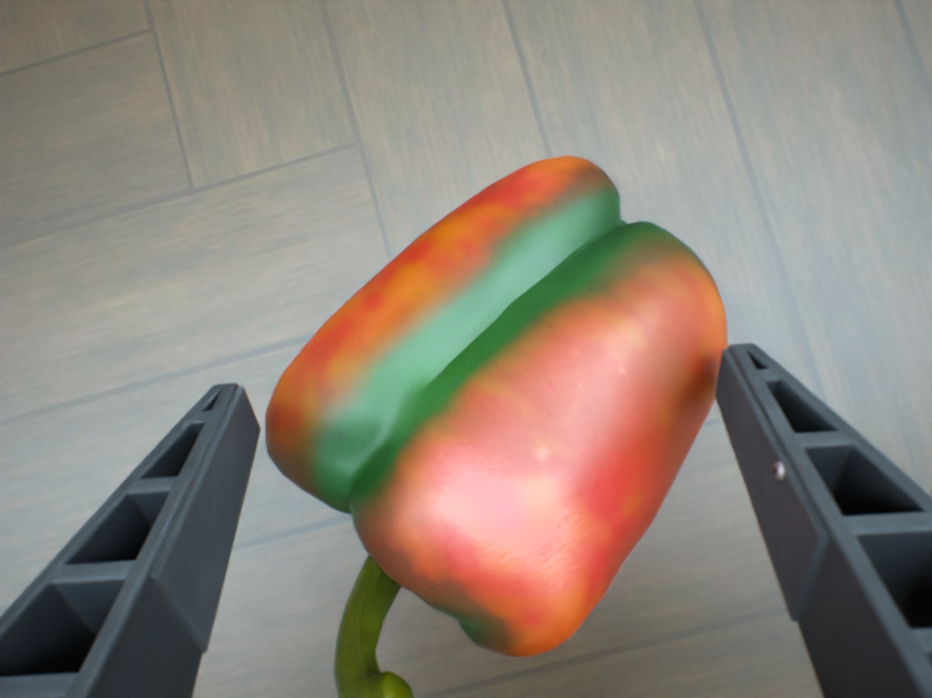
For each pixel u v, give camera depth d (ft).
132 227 0.634
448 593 0.361
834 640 0.284
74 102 0.648
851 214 0.587
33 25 0.657
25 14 0.658
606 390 0.368
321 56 0.633
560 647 0.577
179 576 0.316
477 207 0.429
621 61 0.612
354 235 0.618
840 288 0.583
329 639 0.592
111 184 0.639
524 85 0.617
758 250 0.591
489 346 0.383
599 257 0.405
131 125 0.642
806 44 0.601
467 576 0.354
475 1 0.626
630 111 0.608
